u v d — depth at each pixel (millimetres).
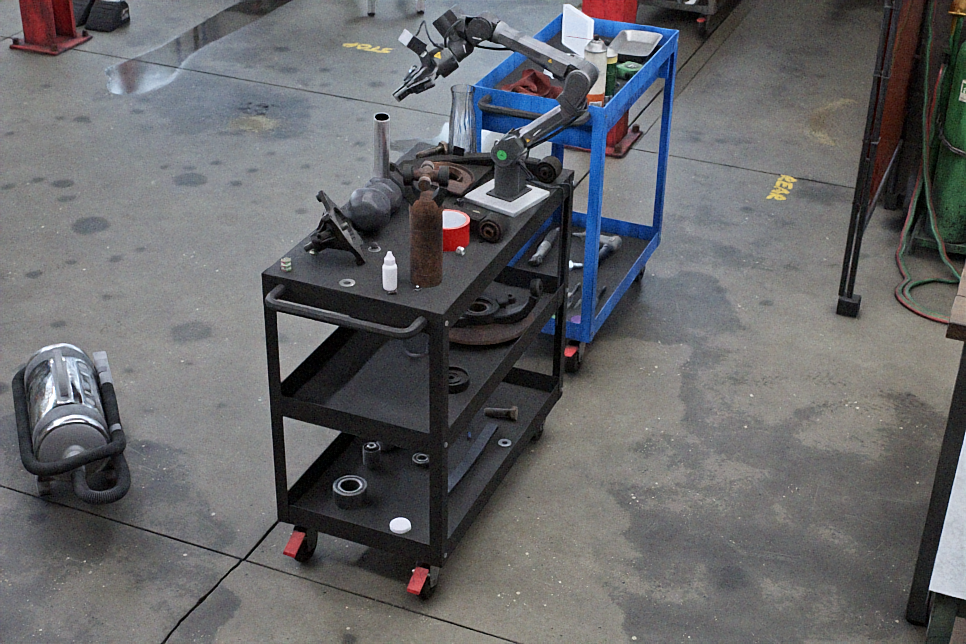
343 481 3772
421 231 3229
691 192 5798
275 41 7274
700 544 3858
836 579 3744
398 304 3231
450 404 3583
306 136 6222
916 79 5431
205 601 3624
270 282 3346
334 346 3790
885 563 3804
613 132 6101
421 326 3199
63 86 6680
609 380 4561
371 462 3887
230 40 7274
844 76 6990
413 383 3663
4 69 6857
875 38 7489
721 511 3985
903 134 5550
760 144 6240
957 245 5240
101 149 6059
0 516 3906
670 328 4852
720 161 6073
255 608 3605
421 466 3907
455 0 7911
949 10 5301
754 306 4994
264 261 5215
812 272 5221
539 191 3730
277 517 3925
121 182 5778
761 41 7414
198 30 7398
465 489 3828
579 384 4537
